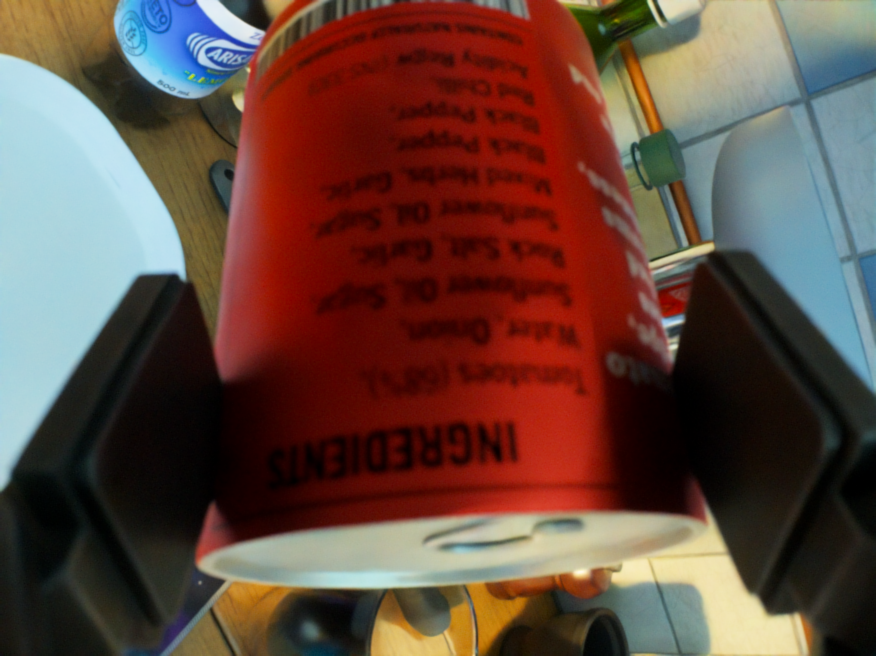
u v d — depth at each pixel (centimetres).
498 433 7.8
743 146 18.7
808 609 6.6
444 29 11.1
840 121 37.7
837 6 35.7
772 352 7.0
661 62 42.2
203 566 10.0
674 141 36.4
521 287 8.9
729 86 40.5
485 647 51.7
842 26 35.9
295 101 11.3
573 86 11.8
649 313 10.4
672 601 55.1
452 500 7.4
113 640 6.4
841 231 39.6
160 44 31.0
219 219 40.6
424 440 7.8
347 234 9.4
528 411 8.0
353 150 10.0
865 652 6.2
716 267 8.5
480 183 9.6
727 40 39.6
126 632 6.7
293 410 8.5
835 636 6.4
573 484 7.7
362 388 8.2
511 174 9.8
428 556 12.6
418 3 11.4
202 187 40.1
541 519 8.6
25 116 30.9
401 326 8.5
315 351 8.7
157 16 30.0
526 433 7.9
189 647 32.5
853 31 35.7
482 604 52.7
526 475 7.6
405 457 7.7
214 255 39.7
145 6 30.2
